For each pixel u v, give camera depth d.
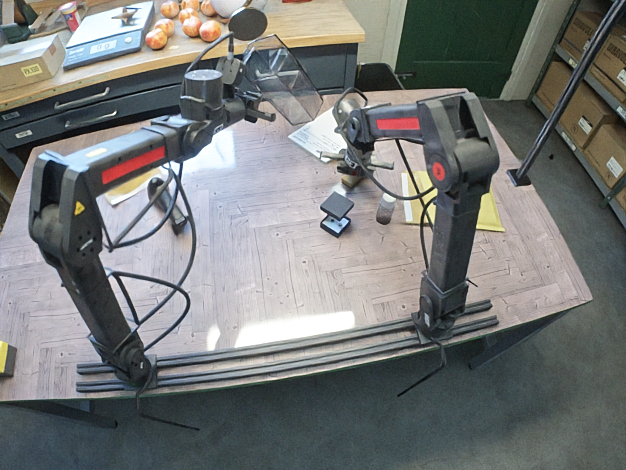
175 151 0.515
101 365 0.644
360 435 1.249
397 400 1.320
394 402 1.316
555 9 1.765
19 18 1.150
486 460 1.177
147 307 0.737
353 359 0.689
